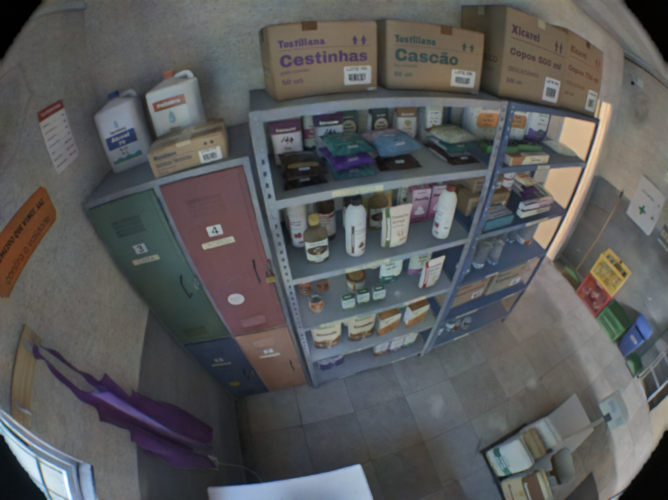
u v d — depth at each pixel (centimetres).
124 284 92.2
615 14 42.3
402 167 96.7
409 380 200.3
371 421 177.9
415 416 177.5
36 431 23.4
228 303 114.9
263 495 77.5
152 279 95.2
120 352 77.0
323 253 116.1
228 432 154.5
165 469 71.5
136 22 63.5
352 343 174.0
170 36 73.5
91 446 41.9
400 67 77.9
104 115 68.0
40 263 46.0
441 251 175.9
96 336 65.9
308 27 62.9
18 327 32.2
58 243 55.5
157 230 83.0
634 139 140.0
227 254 98.0
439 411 178.0
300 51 67.1
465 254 135.4
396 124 116.7
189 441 85.1
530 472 102.7
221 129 74.8
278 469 151.6
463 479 134.5
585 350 188.6
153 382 92.7
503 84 84.5
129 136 77.3
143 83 81.6
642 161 137.6
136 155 82.7
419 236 130.1
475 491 125.1
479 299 192.0
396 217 116.2
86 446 39.8
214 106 98.6
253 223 92.7
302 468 152.6
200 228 87.8
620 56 105.1
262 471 149.8
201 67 86.4
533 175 168.3
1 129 24.9
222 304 114.3
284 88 73.3
